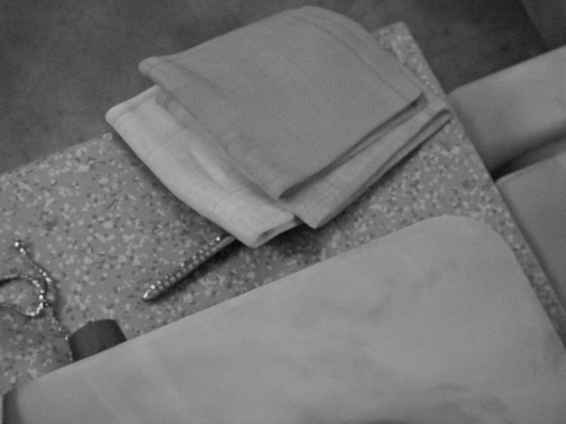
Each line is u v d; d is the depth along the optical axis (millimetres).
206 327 535
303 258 609
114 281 604
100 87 1647
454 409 523
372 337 534
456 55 1669
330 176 614
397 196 621
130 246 611
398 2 1697
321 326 536
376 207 619
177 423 520
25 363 589
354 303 540
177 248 611
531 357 532
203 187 605
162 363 530
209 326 536
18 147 1615
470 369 530
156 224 615
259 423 521
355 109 624
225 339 534
